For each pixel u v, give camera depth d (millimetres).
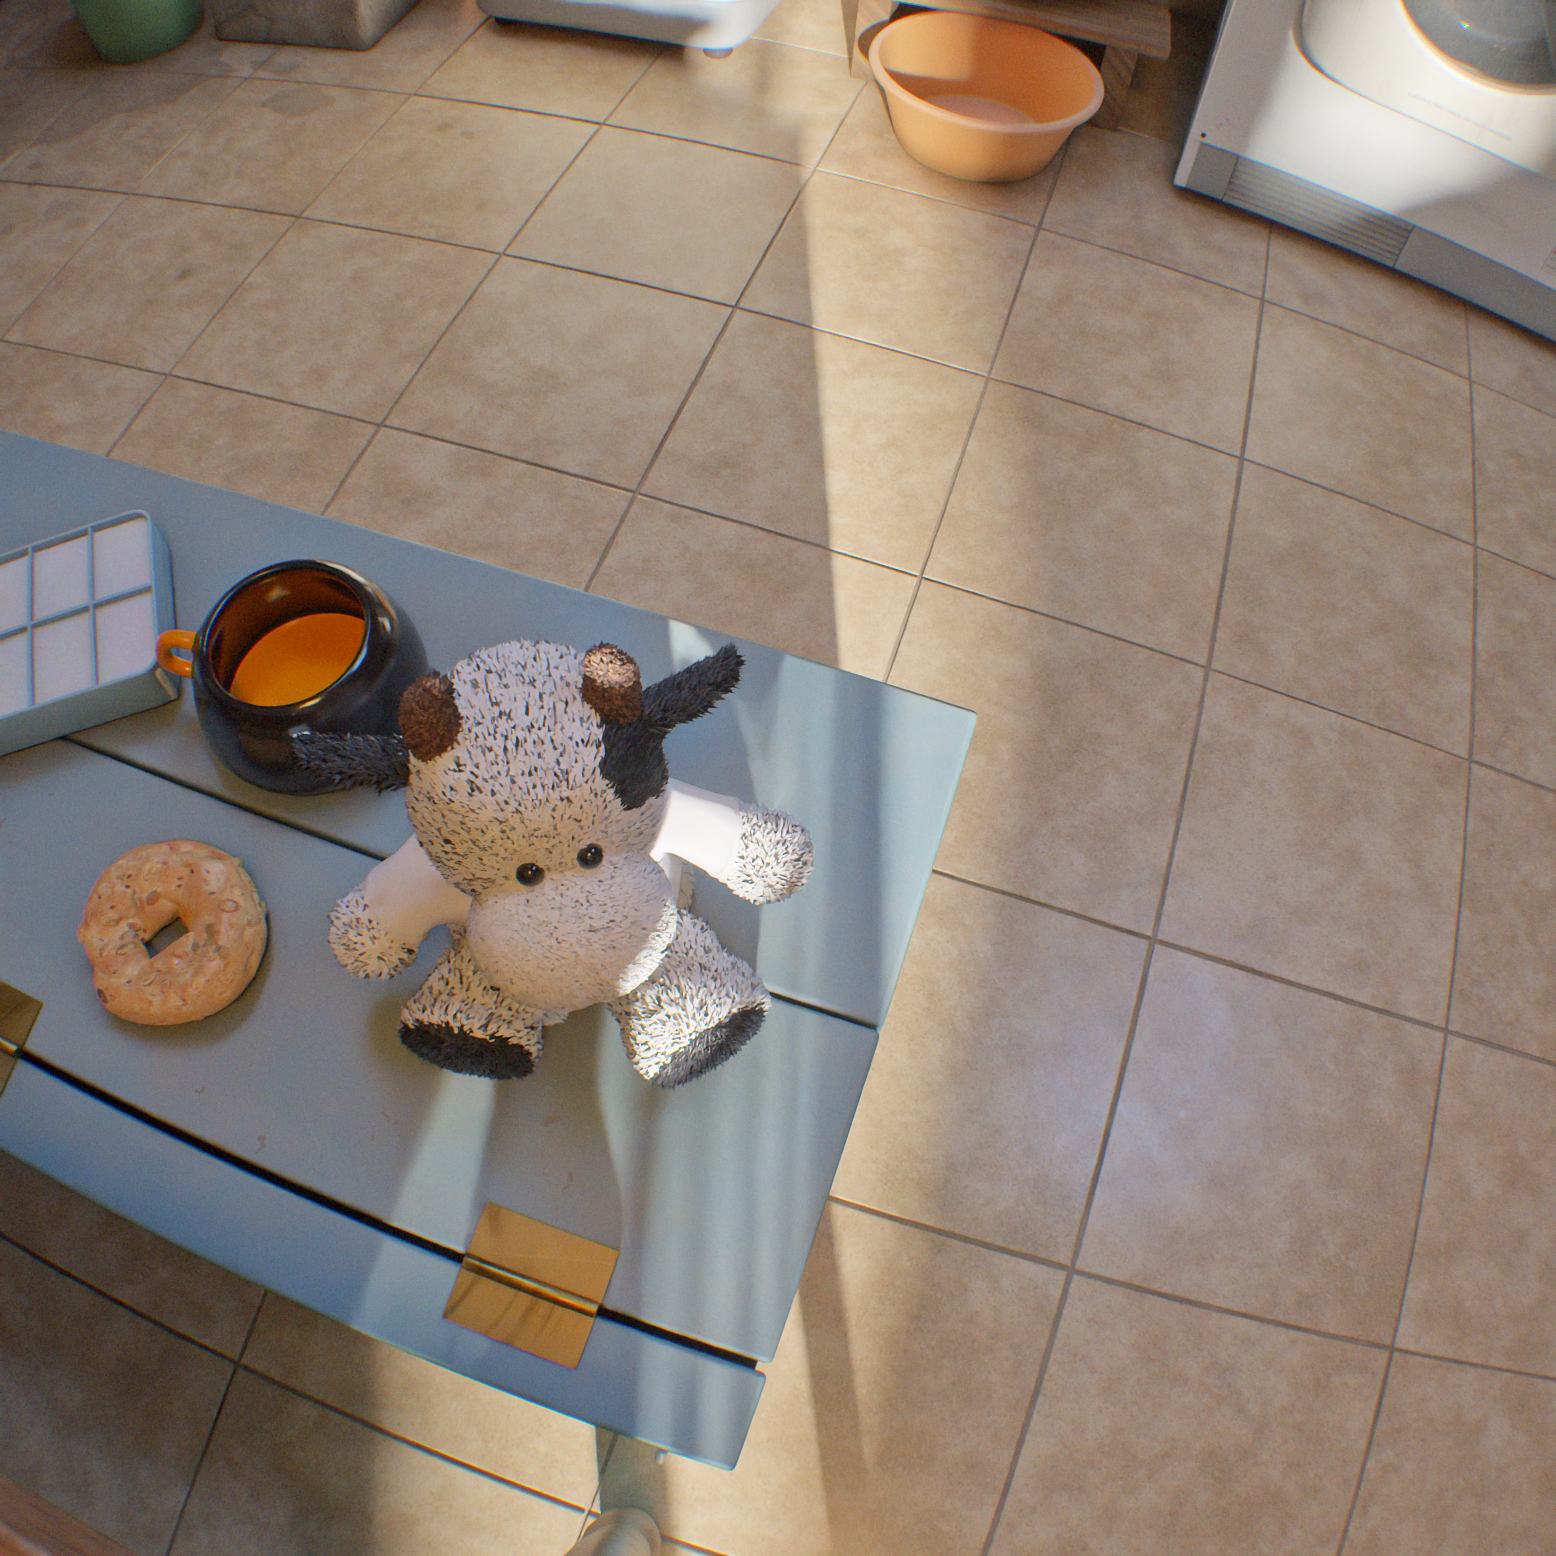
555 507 1235
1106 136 1592
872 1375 898
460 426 1277
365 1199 503
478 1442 855
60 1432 816
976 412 1330
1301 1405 895
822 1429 877
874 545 1237
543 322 1352
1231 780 1145
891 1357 905
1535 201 1290
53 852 561
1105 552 1253
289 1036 532
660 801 442
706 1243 506
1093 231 1487
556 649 419
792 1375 895
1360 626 1237
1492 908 1103
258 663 601
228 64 1600
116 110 1548
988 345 1375
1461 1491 858
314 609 612
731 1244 506
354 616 614
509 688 405
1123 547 1258
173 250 1397
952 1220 955
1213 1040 1032
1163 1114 1002
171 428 1263
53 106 1562
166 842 540
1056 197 1514
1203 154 1458
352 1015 538
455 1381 875
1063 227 1486
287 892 561
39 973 533
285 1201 499
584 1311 486
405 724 390
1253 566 1260
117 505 655
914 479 1278
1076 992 1045
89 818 570
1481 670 1225
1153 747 1155
